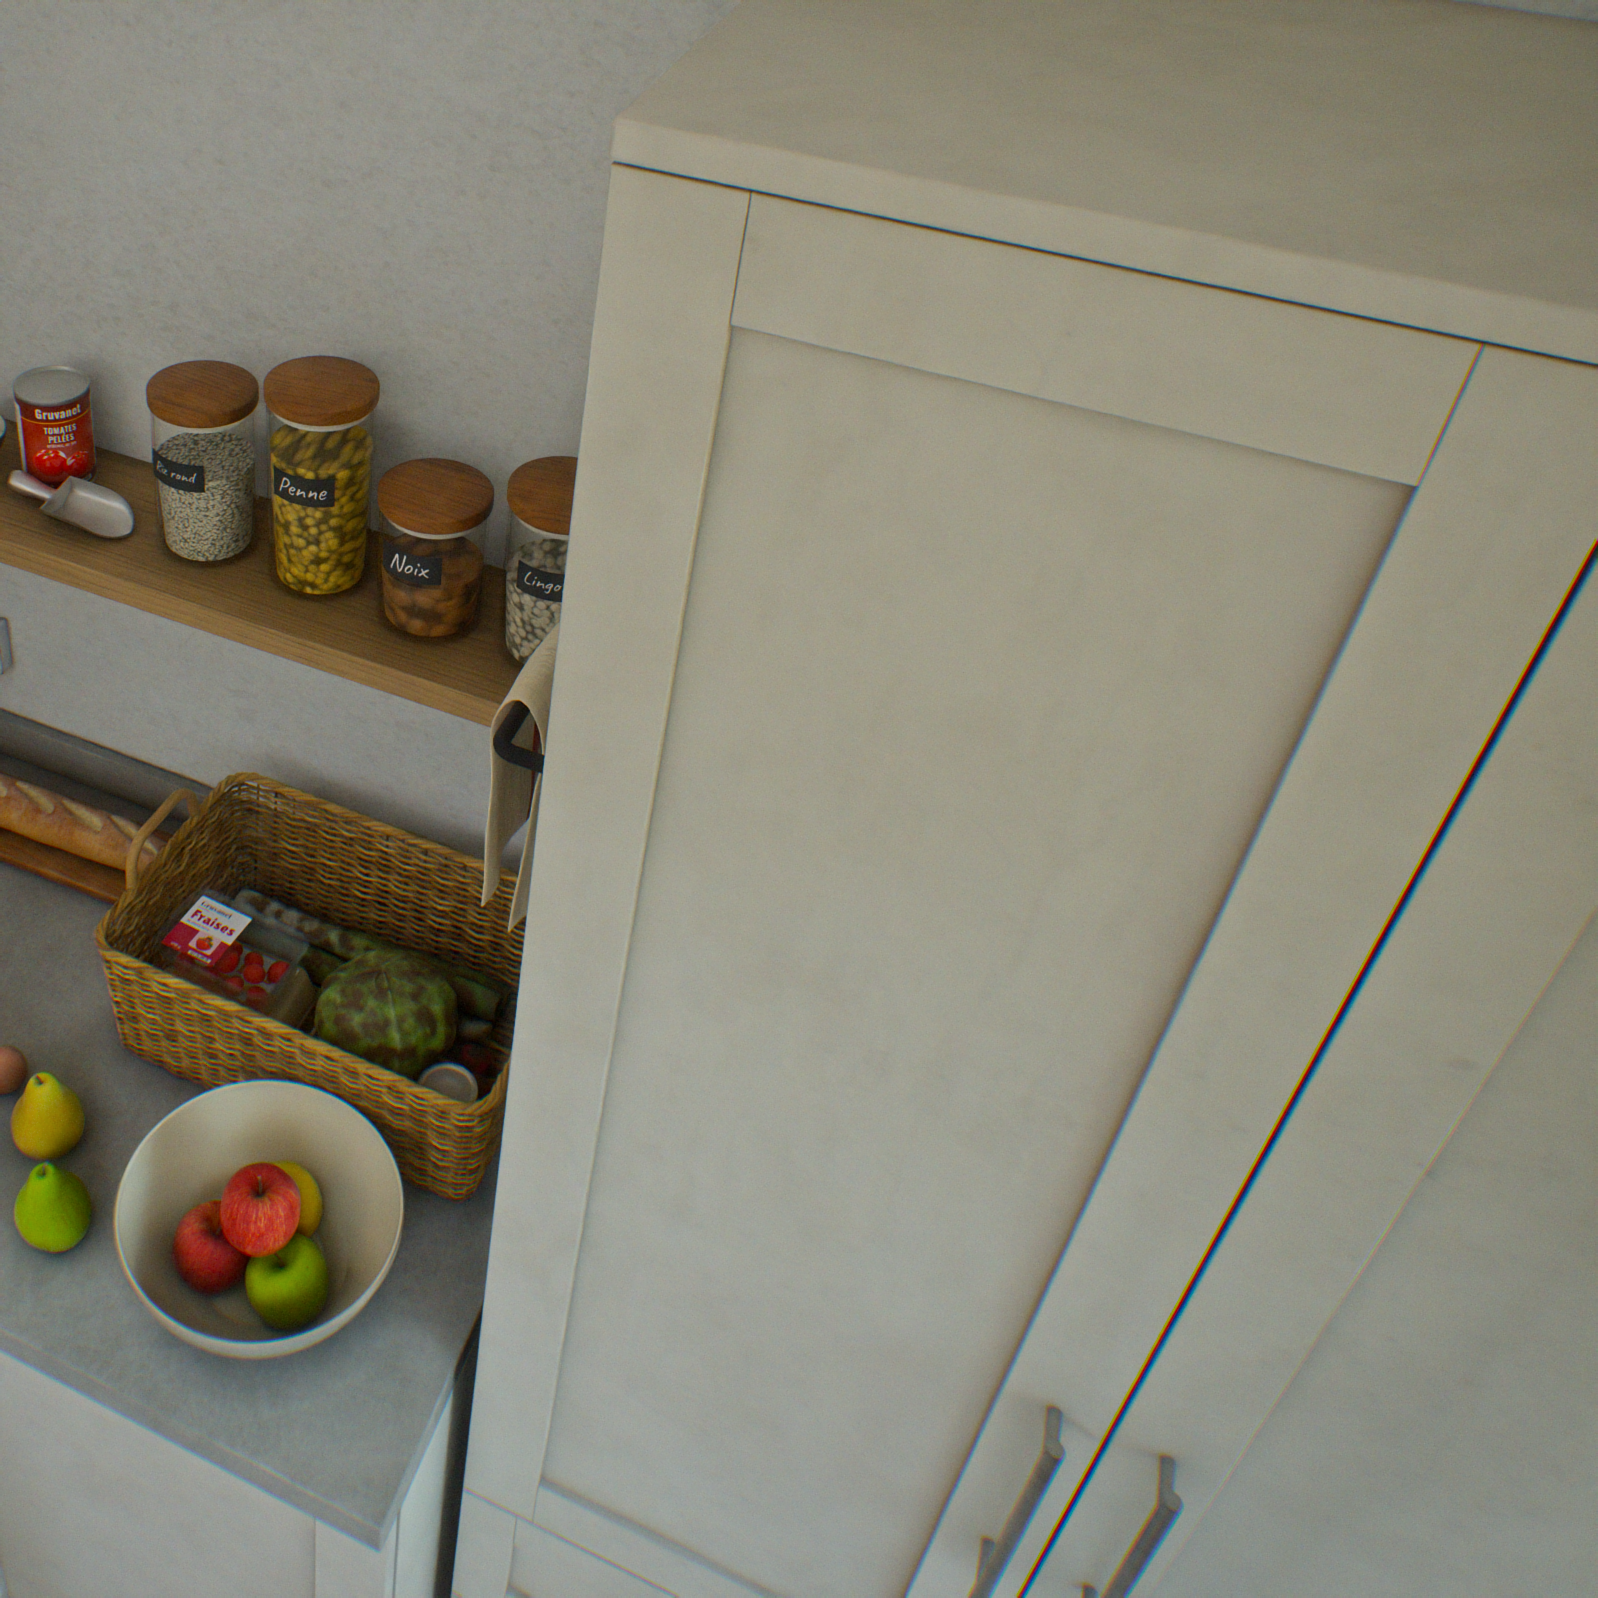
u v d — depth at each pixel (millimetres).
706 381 809
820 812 927
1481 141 783
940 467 787
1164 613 776
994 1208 1028
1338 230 682
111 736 1952
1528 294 636
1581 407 647
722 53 845
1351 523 716
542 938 1070
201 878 1757
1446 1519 996
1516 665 709
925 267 732
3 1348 1436
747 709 912
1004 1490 1156
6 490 1633
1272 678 769
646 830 984
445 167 1367
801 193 735
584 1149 1165
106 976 1596
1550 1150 834
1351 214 697
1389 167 748
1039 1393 1087
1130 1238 980
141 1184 1451
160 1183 1473
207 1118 1507
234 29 1387
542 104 1301
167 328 1589
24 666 1956
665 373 817
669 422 830
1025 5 946
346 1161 1503
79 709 1952
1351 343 672
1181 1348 1008
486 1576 1569
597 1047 1102
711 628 894
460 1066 1557
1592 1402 903
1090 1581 1166
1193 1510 1080
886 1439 1198
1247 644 766
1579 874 744
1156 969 882
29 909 1820
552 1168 1193
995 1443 1133
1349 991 829
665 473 847
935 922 931
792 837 945
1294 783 782
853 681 872
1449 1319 917
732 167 743
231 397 1462
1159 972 882
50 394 1588
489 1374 1377
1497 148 776
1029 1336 1063
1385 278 650
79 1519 1642
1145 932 873
